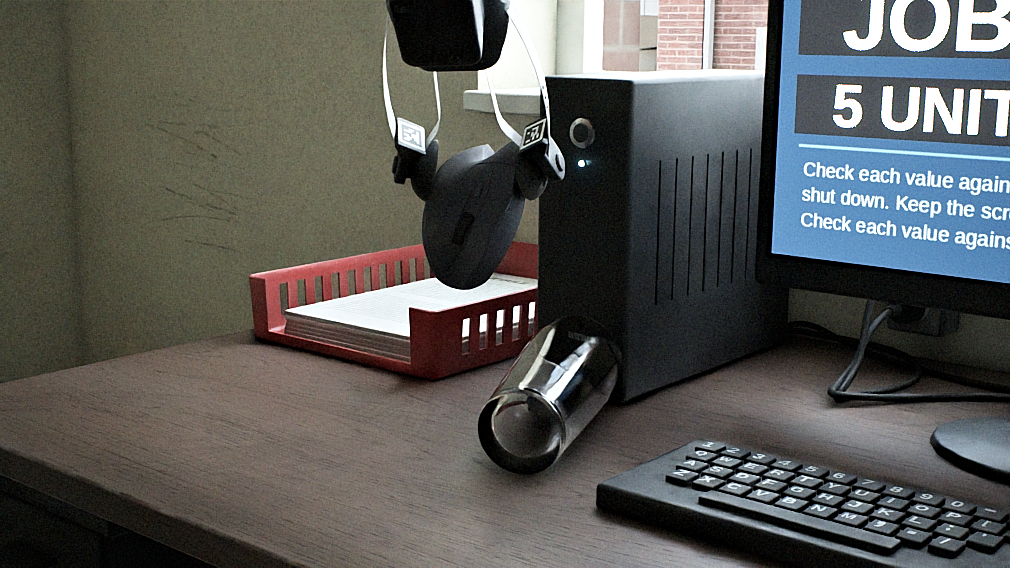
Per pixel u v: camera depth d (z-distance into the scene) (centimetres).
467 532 79.6
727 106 112.4
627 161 102.1
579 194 105.5
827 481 83.1
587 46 164.4
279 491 86.3
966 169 94.0
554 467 91.5
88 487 88.3
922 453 95.2
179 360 120.1
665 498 80.6
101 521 165.5
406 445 96.1
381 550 76.7
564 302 108.2
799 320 132.6
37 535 175.9
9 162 206.4
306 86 175.6
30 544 177.5
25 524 177.6
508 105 149.4
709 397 109.3
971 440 94.8
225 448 95.1
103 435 97.9
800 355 123.8
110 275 213.0
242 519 81.4
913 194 96.8
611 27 175.5
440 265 81.7
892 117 97.0
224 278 193.4
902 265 98.2
